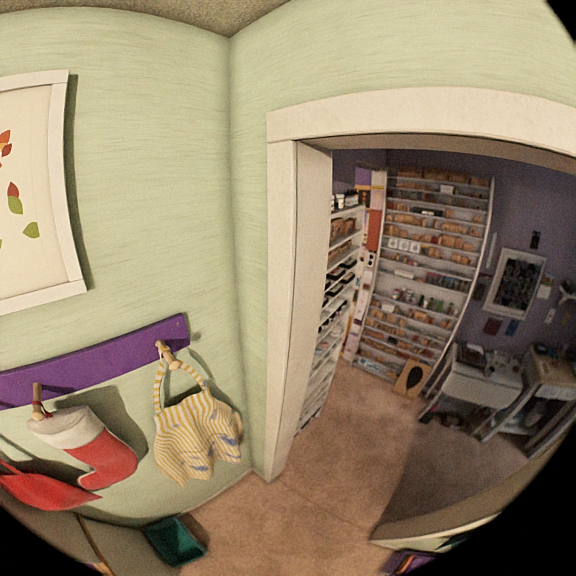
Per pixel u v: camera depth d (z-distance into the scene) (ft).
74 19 0.496
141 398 1.215
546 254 1.730
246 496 2.379
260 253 1.436
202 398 1.475
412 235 4.530
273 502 2.199
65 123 0.707
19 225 0.609
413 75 0.548
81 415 0.667
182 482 1.382
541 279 1.834
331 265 2.507
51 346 0.765
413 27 0.450
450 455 1.887
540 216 1.840
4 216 0.542
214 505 2.082
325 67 0.813
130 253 1.100
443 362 4.019
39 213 0.682
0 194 0.510
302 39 0.840
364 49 0.649
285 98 1.030
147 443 1.250
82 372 0.859
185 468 1.476
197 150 1.285
